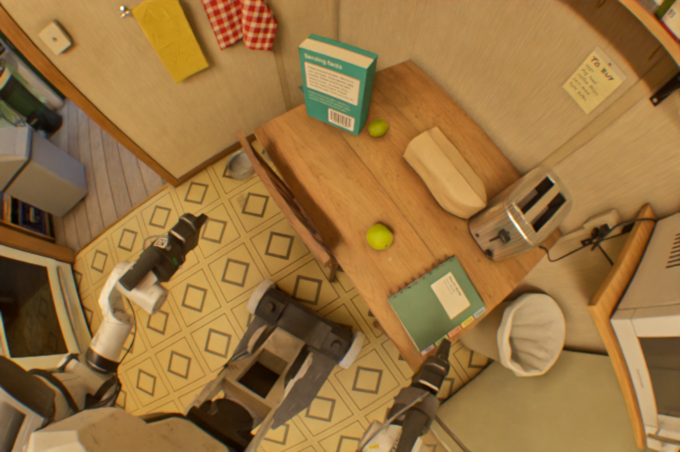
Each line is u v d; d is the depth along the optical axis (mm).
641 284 298
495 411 862
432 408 417
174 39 785
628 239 389
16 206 1428
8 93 1139
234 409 486
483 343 1032
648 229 377
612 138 439
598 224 559
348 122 790
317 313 1297
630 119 368
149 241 1502
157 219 1545
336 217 756
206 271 1450
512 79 632
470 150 823
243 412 495
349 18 1106
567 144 576
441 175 680
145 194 1599
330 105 755
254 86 1318
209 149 1531
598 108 438
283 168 802
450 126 851
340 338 1152
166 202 1579
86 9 495
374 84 905
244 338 1188
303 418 1214
